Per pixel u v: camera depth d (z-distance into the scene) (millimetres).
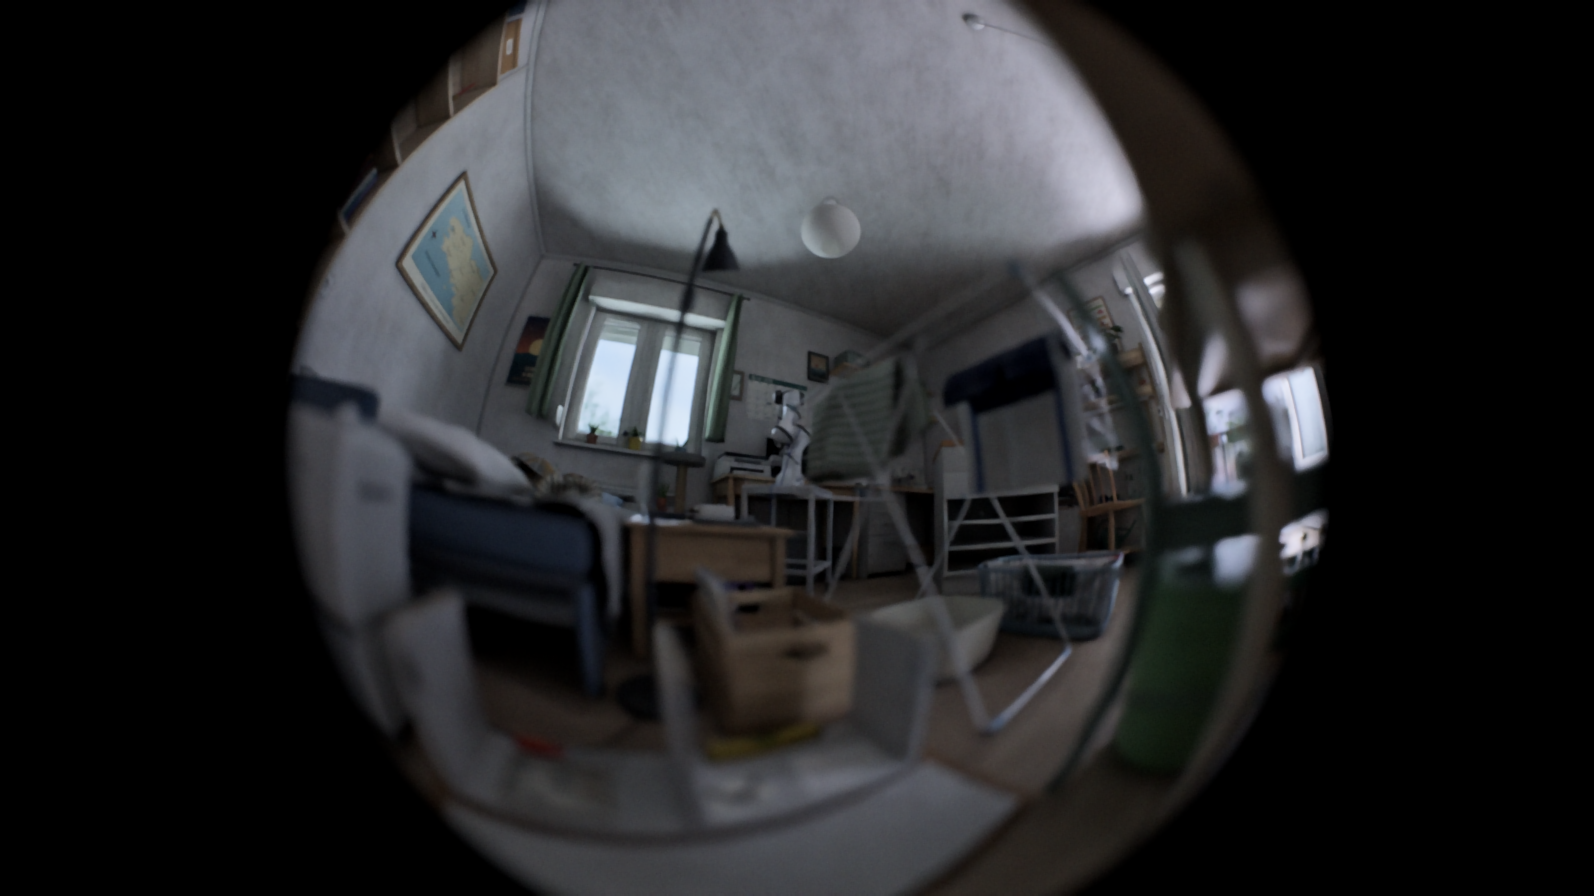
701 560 903
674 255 2444
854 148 1480
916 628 433
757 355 2963
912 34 600
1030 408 839
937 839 154
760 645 516
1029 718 393
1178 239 121
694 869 105
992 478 949
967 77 796
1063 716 349
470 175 577
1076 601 766
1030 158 1214
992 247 2161
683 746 221
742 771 327
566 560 461
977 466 1009
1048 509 1653
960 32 498
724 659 488
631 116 1056
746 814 226
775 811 239
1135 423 255
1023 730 361
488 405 1689
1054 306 2328
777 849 162
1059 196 1418
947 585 1686
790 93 1085
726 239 1007
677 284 2692
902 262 2544
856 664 528
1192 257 112
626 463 2232
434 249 603
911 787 277
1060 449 747
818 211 1701
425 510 301
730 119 1243
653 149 1362
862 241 2343
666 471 2376
